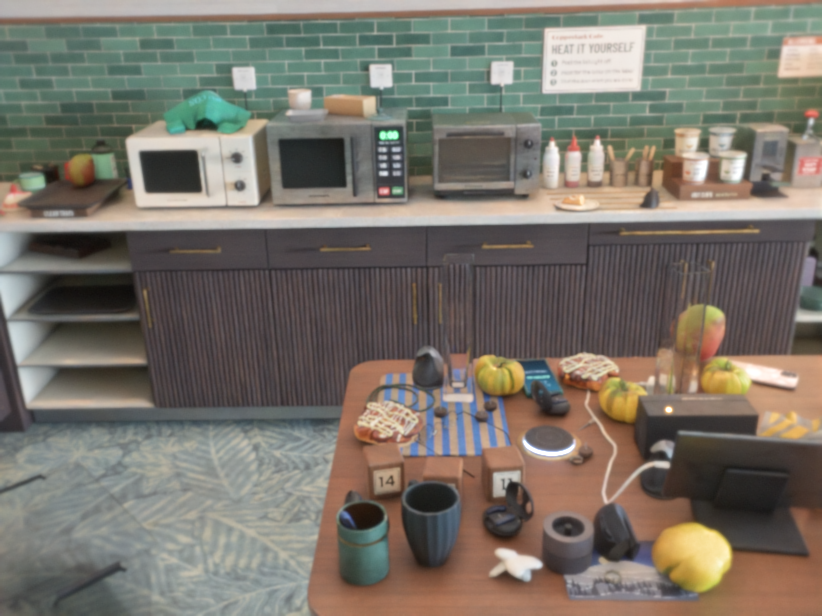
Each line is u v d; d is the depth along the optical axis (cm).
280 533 268.1
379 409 154.2
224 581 247.7
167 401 326.8
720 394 146.4
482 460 134.9
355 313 310.5
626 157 319.7
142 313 312.2
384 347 315.4
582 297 305.6
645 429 142.0
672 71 330.2
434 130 295.9
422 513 113.4
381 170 297.8
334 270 303.6
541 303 307.2
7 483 300.0
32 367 336.0
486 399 164.4
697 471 123.3
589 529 116.8
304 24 326.4
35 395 338.2
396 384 170.5
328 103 310.4
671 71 330.2
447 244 298.7
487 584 115.3
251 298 308.9
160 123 325.0
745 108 335.2
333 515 130.9
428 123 340.2
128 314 318.0
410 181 340.1
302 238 299.1
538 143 296.9
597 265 301.0
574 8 321.5
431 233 297.2
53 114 342.5
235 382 322.9
